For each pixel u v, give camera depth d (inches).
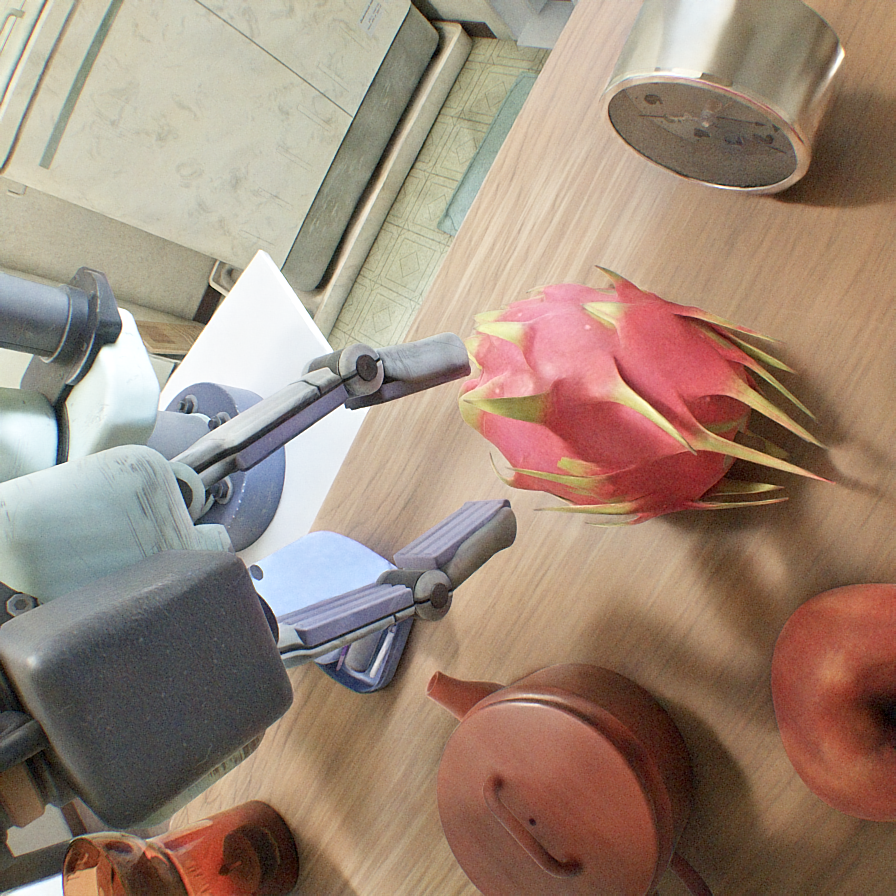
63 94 34.02
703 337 7.00
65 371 15.77
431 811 10.79
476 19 50.29
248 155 45.40
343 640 4.48
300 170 49.42
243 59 41.12
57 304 14.88
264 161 46.65
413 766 11.15
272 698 2.66
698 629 8.64
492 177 11.87
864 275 7.92
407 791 11.15
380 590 5.17
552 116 11.24
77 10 31.95
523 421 7.50
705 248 9.29
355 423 19.37
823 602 6.48
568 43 11.23
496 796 7.43
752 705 8.06
